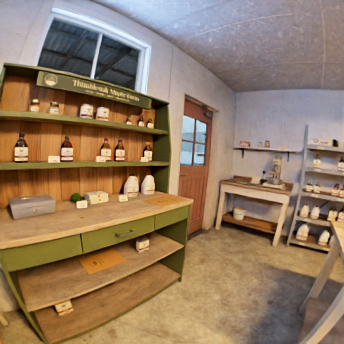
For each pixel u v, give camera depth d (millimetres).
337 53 1031
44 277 812
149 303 1210
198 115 2340
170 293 1351
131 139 1452
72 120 904
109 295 1142
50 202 831
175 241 1519
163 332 920
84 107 1011
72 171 1116
